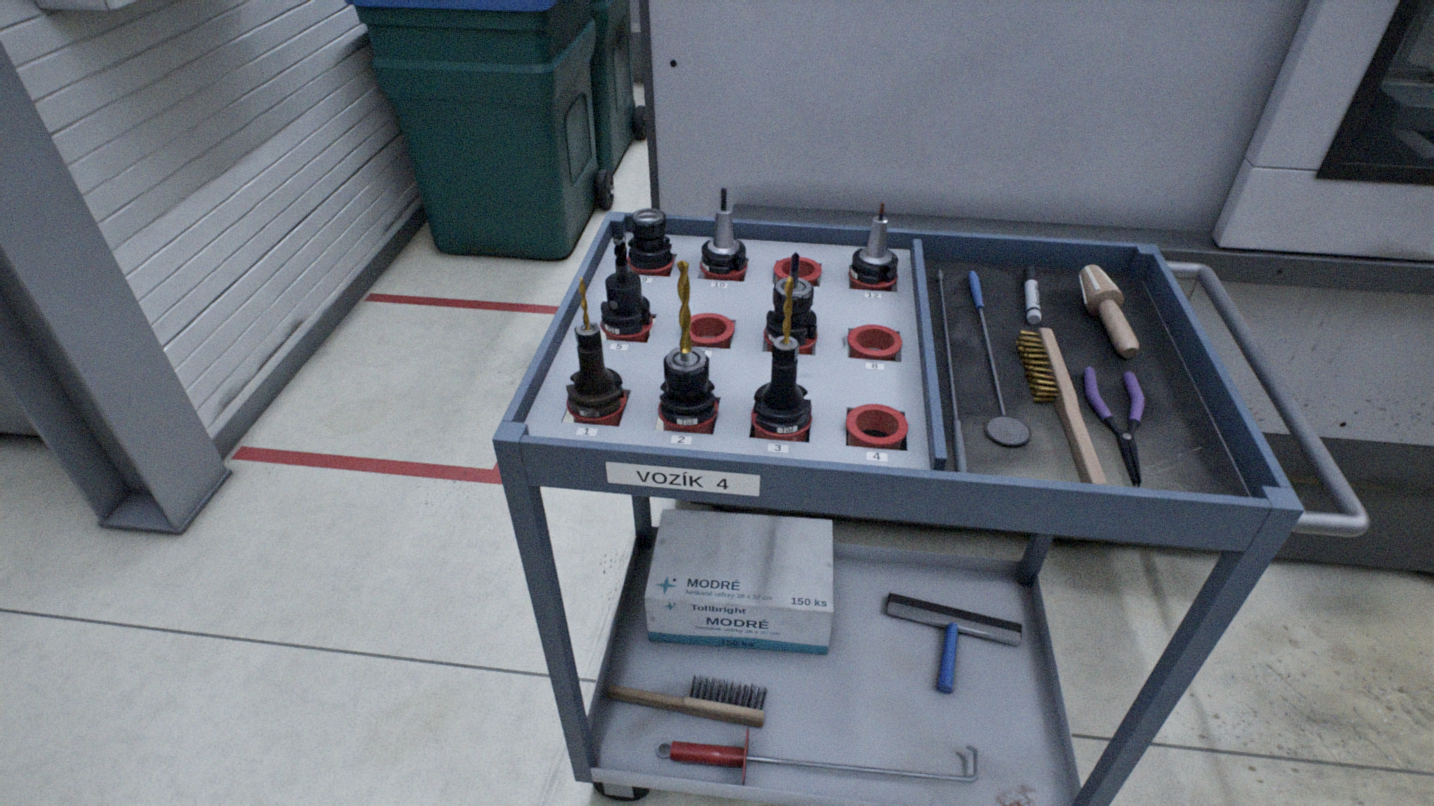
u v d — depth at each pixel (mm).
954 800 1305
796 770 1342
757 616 1453
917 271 1114
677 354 895
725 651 1514
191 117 1905
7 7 1453
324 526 1930
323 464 2090
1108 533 830
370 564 1844
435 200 2753
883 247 1112
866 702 1435
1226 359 1463
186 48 1872
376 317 2603
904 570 1658
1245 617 1736
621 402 932
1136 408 937
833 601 1600
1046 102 1223
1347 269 1255
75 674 1628
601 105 3178
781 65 1237
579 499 1998
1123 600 1770
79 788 1454
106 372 1670
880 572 1654
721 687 1450
